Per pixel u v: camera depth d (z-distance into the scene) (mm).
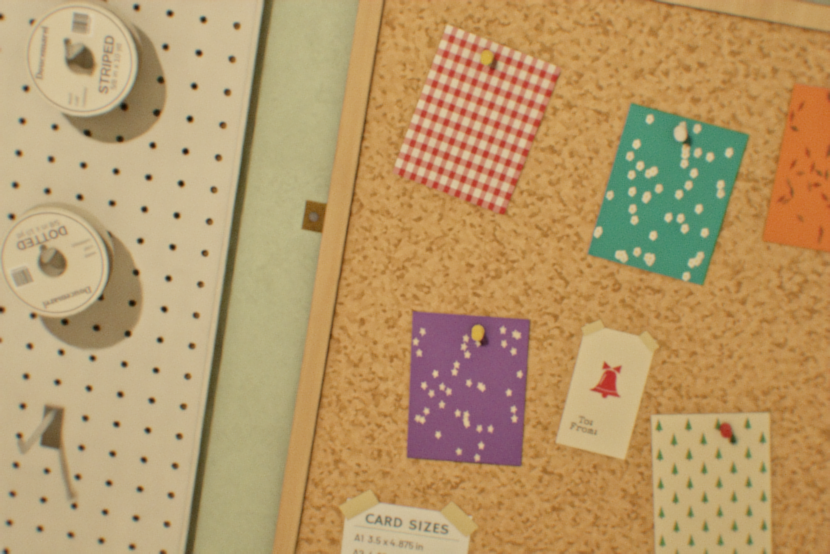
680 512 1571
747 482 1558
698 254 1512
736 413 1544
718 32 1467
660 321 1531
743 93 1477
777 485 1558
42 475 1612
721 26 1465
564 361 1548
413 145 1511
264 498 1615
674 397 1547
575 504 1579
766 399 1540
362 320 1555
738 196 1499
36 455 1607
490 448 1572
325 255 1538
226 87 1509
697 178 1497
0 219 1556
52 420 1595
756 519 1566
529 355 1549
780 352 1528
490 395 1560
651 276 1522
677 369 1540
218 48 1501
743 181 1495
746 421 1545
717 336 1530
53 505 1618
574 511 1581
